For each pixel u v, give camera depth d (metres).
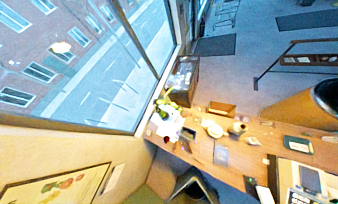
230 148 0.845
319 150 0.623
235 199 1.199
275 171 0.614
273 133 0.775
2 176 0.335
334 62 0.966
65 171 0.542
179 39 1.884
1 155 0.328
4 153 0.334
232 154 0.818
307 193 0.458
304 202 0.469
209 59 2.646
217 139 0.921
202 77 2.428
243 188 0.691
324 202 0.436
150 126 1.310
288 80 1.620
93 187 0.733
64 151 0.521
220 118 1.005
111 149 0.840
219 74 2.268
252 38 2.410
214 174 0.800
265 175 0.678
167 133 1.160
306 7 2.210
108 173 0.862
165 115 1.147
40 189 0.445
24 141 0.379
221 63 2.408
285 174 0.551
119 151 0.941
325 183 0.444
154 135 1.217
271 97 1.604
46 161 0.456
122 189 1.117
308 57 1.102
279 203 0.537
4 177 0.340
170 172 1.659
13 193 0.363
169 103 0.829
